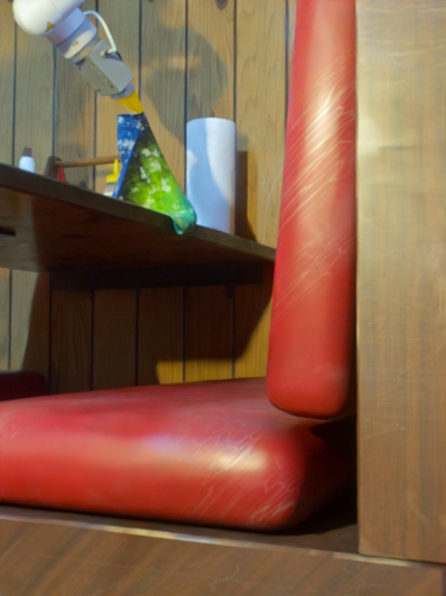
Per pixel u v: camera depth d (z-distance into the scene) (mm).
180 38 2117
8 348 2295
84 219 1266
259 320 1984
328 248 720
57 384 2219
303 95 739
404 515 674
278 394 737
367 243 699
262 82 2014
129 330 2134
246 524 749
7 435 860
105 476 800
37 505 853
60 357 2220
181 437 782
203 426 789
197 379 2045
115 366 2146
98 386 2165
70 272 2175
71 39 1387
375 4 708
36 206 1147
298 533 768
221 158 1876
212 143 1871
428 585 663
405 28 696
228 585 736
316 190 727
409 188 687
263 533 767
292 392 728
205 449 764
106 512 817
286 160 749
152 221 1352
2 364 2301
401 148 691
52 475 826
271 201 1987
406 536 673
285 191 746
